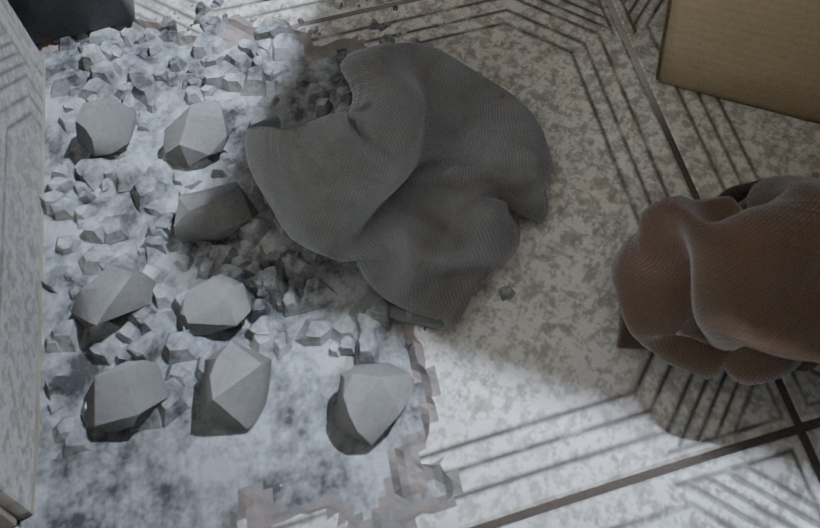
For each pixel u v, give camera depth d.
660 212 0.529
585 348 0.567
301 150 0.563
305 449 0.542
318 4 0.720
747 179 0.632
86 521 0.523
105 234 0.612
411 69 0.614
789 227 0.507
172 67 0.688
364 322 0.573
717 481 0.526
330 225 0.565
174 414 0.552
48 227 0.622
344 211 0.564
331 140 0.560
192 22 0.711
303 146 0.564
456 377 0.558
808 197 0.522
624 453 0.534
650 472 0.530
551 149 0.646
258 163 0.580
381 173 0.562
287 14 0.715
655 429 0.541
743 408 0.548
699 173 0.635
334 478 0.532
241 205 0.607
